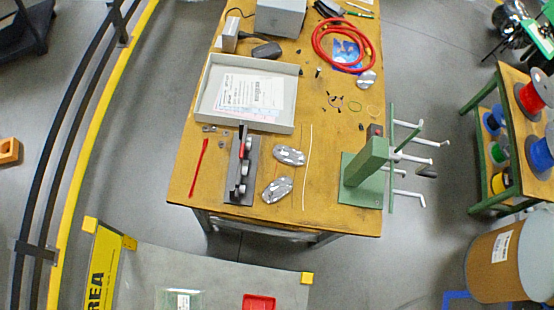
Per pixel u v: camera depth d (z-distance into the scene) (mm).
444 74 2403
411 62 2387
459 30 2670
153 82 2046
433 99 2287
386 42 2424
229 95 1151
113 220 1713
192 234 1752
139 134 1911
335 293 1730
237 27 1159
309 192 1071
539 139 1546
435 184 2039
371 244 1850
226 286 845
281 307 842
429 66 2406
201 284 838
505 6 2449
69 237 1633
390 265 1818
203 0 2343
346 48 1304
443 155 2126
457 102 2319
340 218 1053
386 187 1986
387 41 2430
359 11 1406
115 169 1816
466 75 2450
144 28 2202
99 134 1877
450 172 2087
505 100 1649
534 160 1460
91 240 1652
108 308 644
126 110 1955
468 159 2147
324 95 1207
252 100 1154
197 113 1056
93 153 1830
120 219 1721
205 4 2343
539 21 3251
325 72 1245
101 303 602
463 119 2269
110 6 1750
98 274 586
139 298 798
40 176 1389
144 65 2086
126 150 1865
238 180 927
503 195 1621
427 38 2530
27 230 1288
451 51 2526
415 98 2262
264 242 1786
